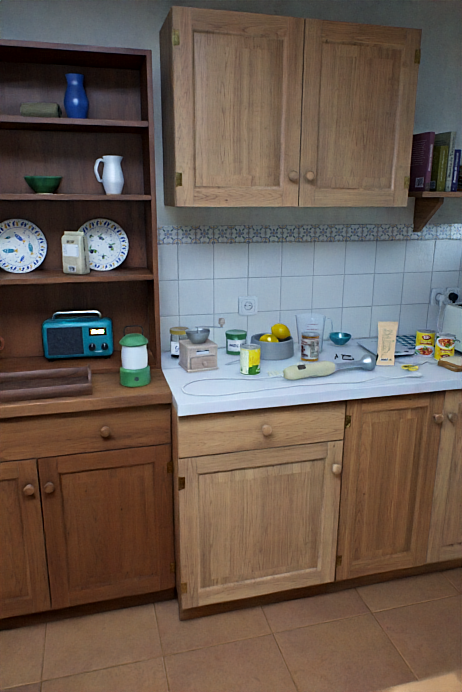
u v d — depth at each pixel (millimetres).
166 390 1863
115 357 2170
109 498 1918
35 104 1856
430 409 2032
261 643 1956
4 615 1927
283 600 2158
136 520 1967
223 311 2353
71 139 2017
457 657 1902
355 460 2002
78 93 1850
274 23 1824
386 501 2090
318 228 2368
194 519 1889
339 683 1798
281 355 2211
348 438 1970
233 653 1912
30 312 2135
